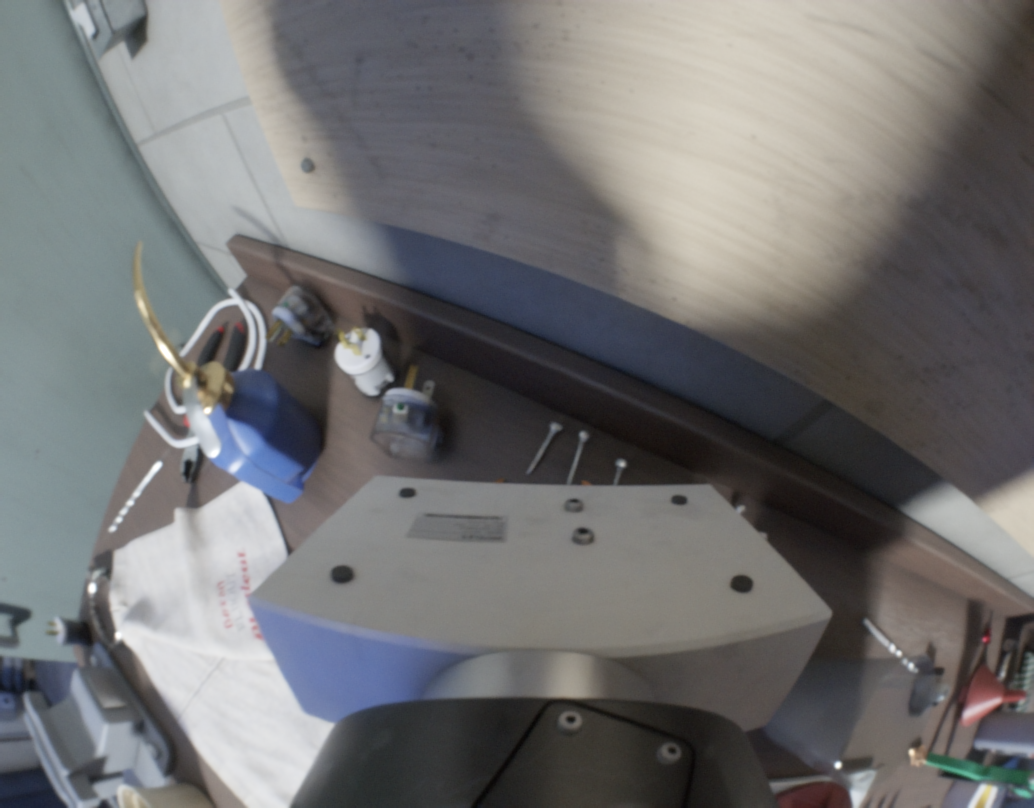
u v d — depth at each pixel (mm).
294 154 161
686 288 141
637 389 237
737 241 111
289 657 67
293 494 226
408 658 64
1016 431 67
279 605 66
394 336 318
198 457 266
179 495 258
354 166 157
